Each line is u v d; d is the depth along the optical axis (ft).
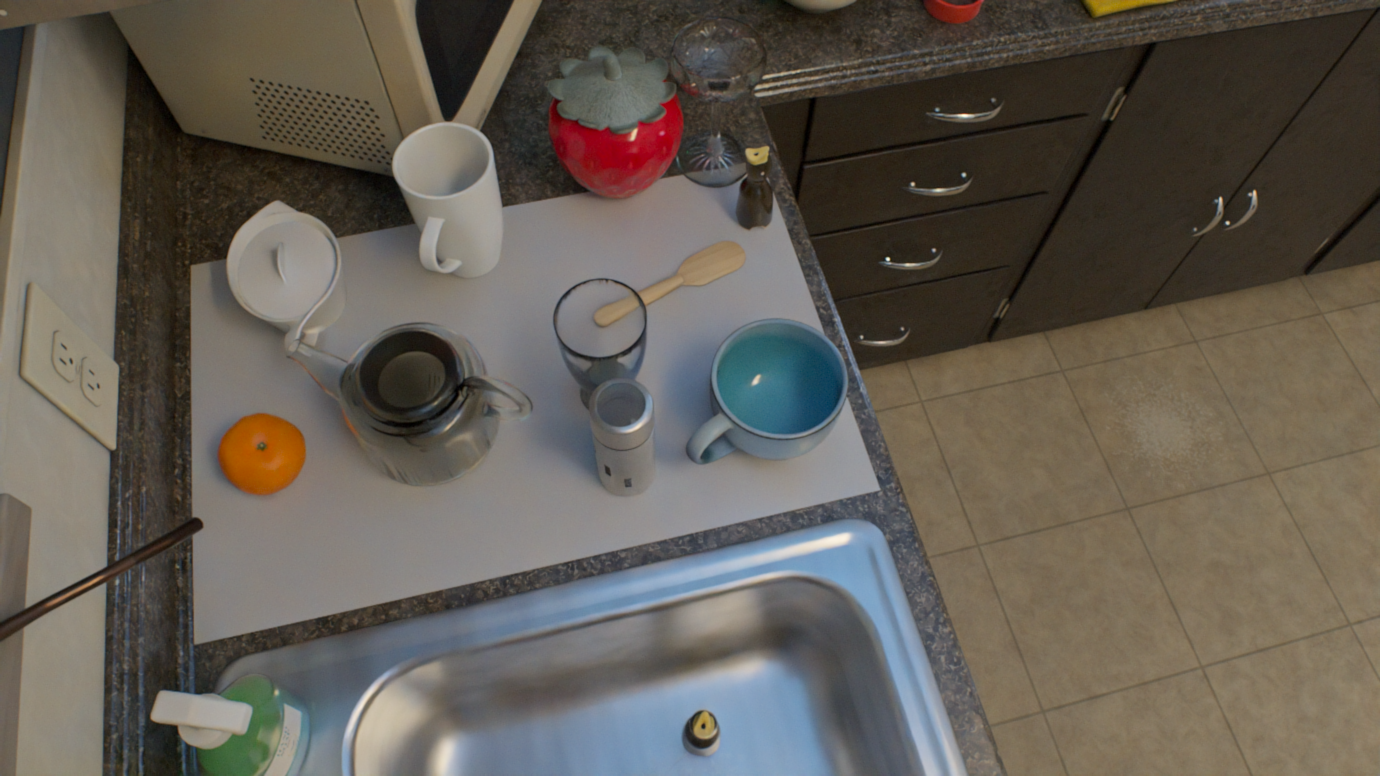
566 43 3.550
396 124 2.916
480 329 2.966
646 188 3.119
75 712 2.047
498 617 2.545
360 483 2.724
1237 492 6.015
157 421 2.668
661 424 2.828
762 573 2.620
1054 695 5.417
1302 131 4.773
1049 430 6.193
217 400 2.836
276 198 3.195
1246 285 6.248
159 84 3.025
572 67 2.972
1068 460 6.097
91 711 2.111
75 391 2.305
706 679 3.049
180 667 2.471
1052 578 5.736
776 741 2.973
